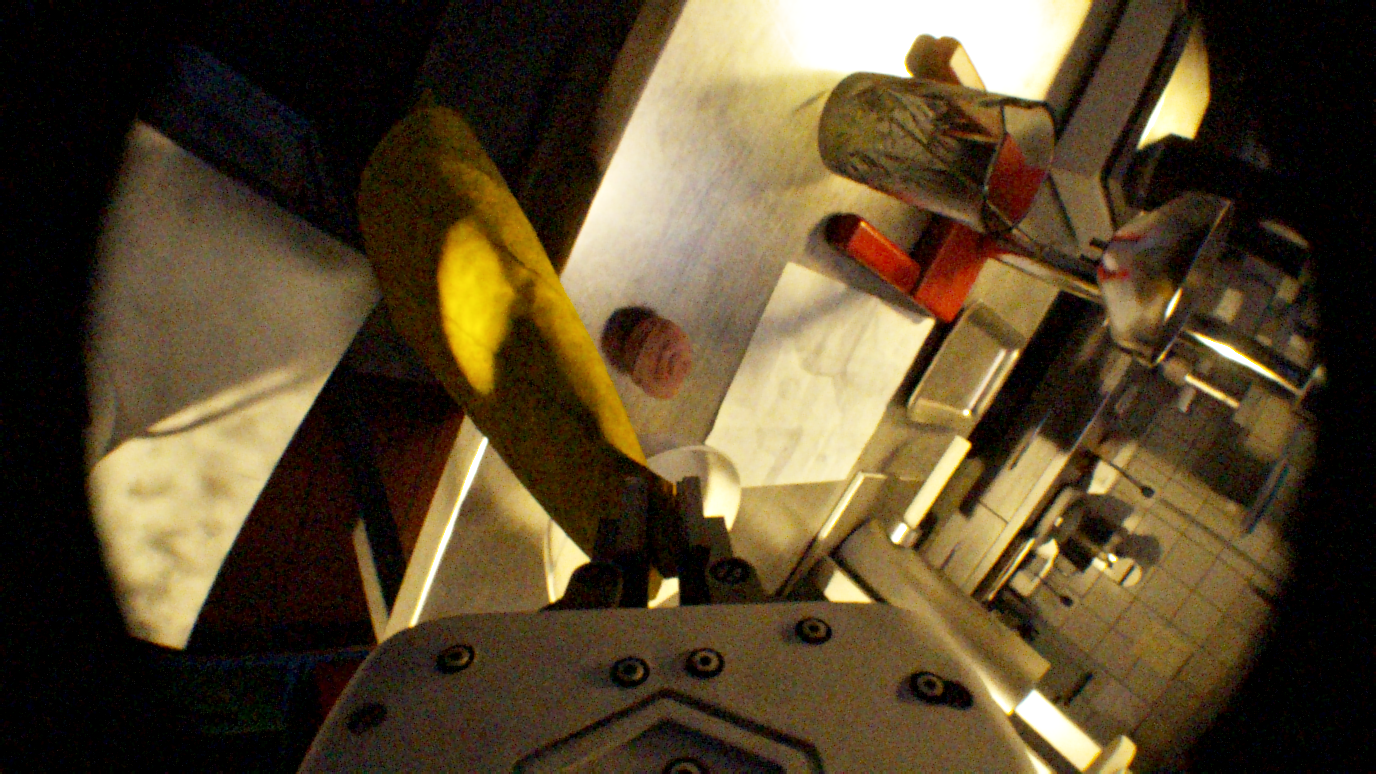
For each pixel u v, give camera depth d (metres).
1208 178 0.511
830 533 0.699
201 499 0.382
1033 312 0.791
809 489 0.627
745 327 0.422
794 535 0.666
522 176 0.910
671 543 0.149
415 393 1.234
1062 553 1.831
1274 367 0.342
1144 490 1.939
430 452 1.335
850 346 0.525
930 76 0.405
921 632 0.085
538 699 0.071
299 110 0.844
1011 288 0.696
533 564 0.412
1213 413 1.858
